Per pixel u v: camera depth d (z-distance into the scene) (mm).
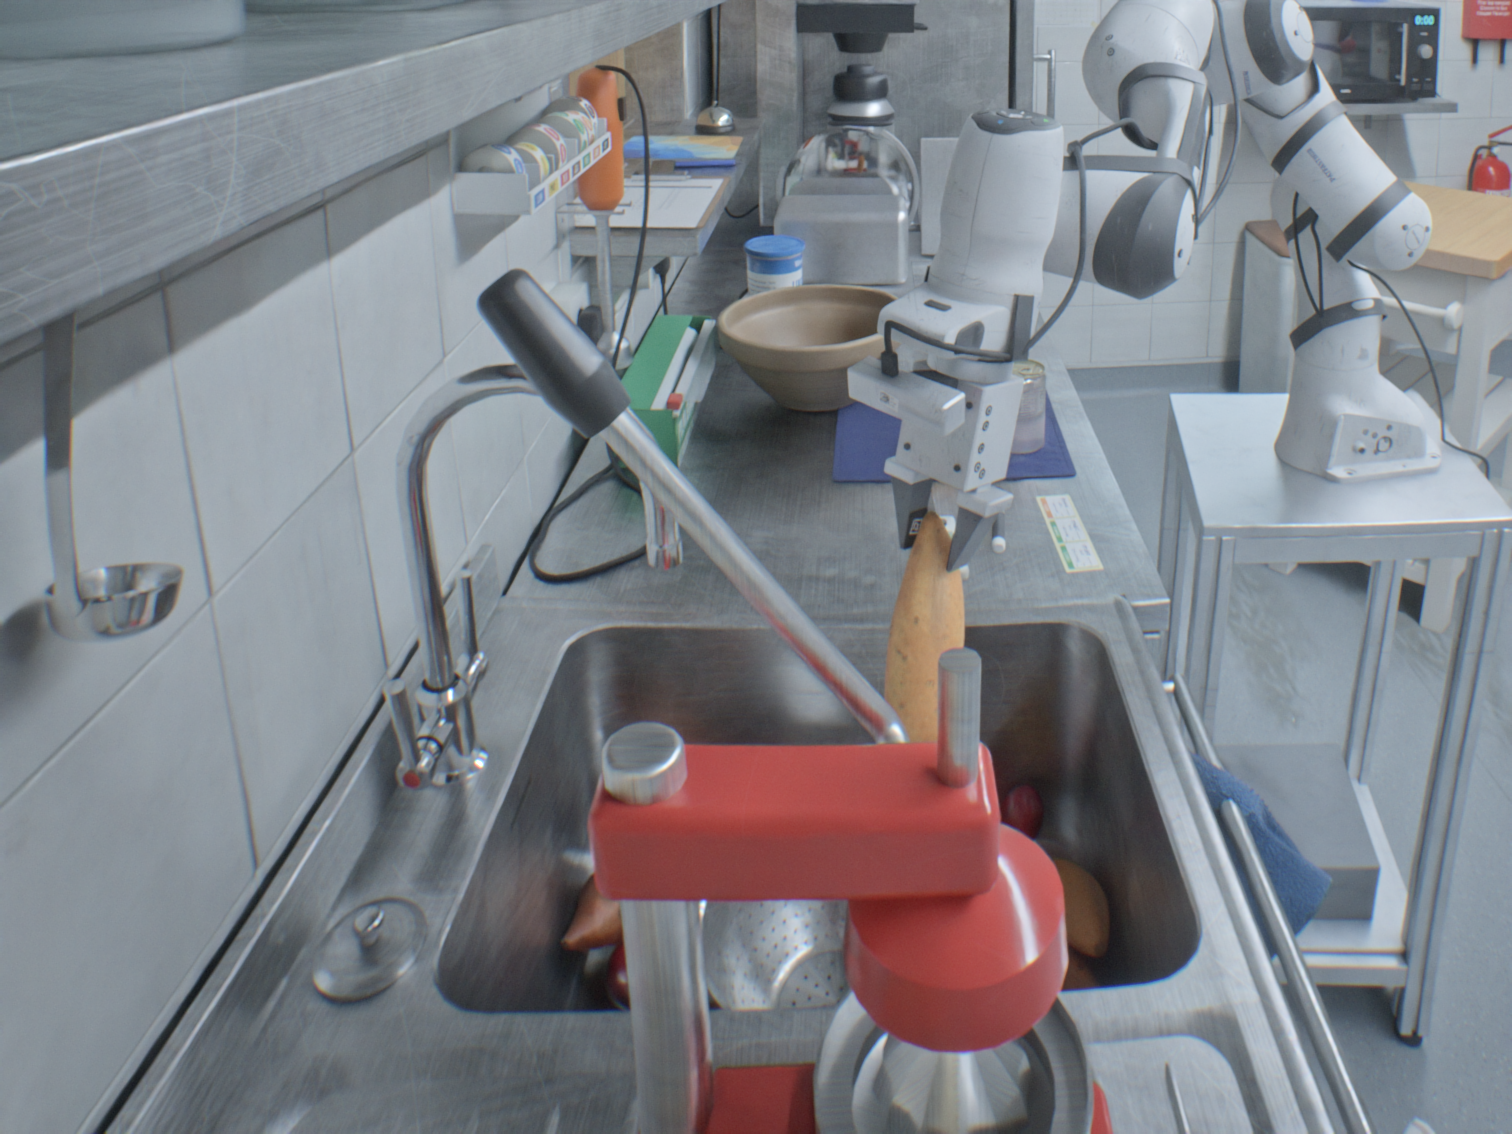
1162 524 1578
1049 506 1271
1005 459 820
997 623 991
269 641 617
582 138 1202
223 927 548
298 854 592
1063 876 868
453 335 989
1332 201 1264
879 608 1009
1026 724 999
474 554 1000
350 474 755
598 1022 551
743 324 1639
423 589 725
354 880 636
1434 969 1239
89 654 460
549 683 868
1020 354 784
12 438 423
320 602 688
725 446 1420
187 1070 484
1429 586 2196
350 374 769
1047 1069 406
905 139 2721
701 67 2596
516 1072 526
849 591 1087
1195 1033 554
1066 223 845
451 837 680
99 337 484
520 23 447
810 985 815
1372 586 1575
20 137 173
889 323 754
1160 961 695
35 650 428
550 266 1327
